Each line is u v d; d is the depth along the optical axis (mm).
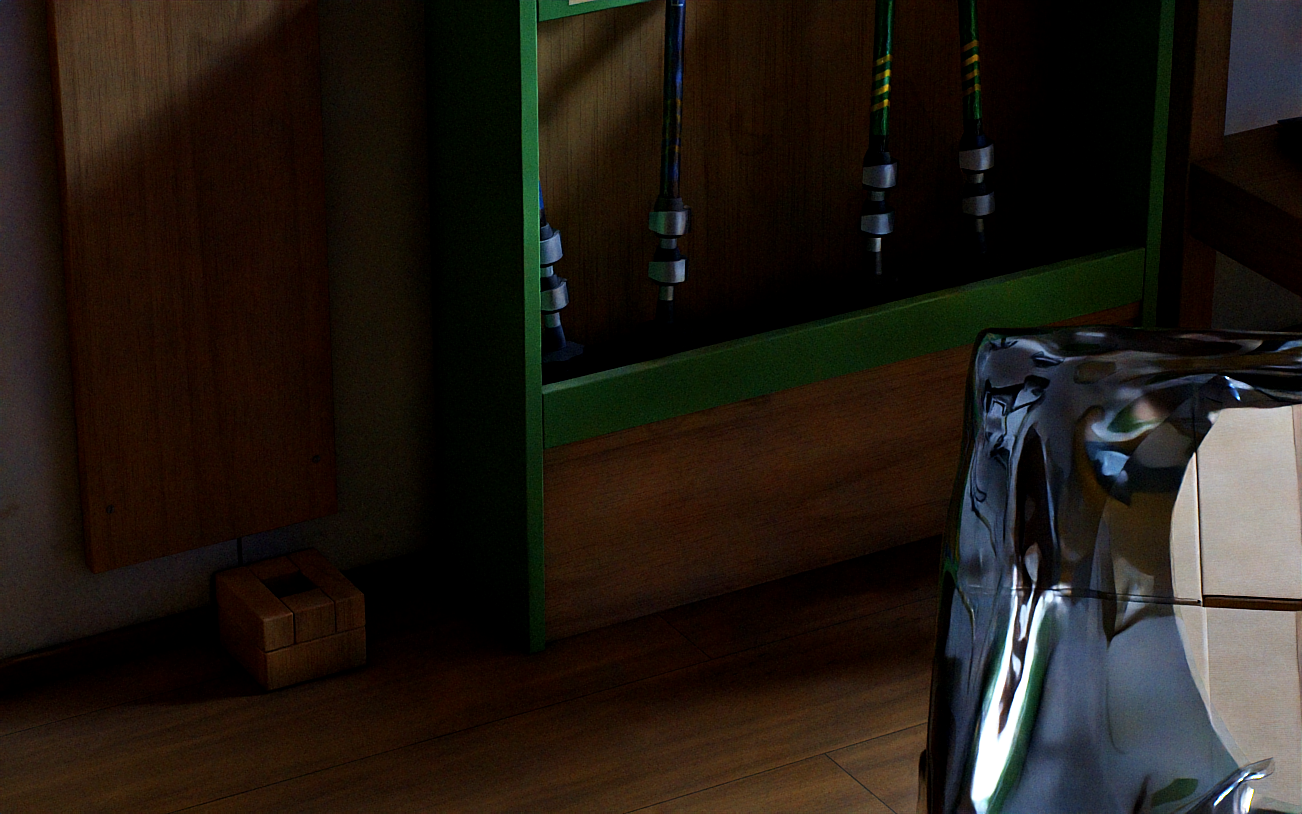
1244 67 3813
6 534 3296
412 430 3470
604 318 3516
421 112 3347
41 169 3181
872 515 3562
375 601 3496
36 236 3202
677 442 3412
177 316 3274
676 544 3456
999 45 3630
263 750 3252
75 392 3266
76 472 3308
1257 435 2655
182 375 3299
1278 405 2699
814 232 3602
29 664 3343
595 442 3356
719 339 3528
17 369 3240
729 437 3440
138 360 3271
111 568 3337
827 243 3615
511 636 3427
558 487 3364
